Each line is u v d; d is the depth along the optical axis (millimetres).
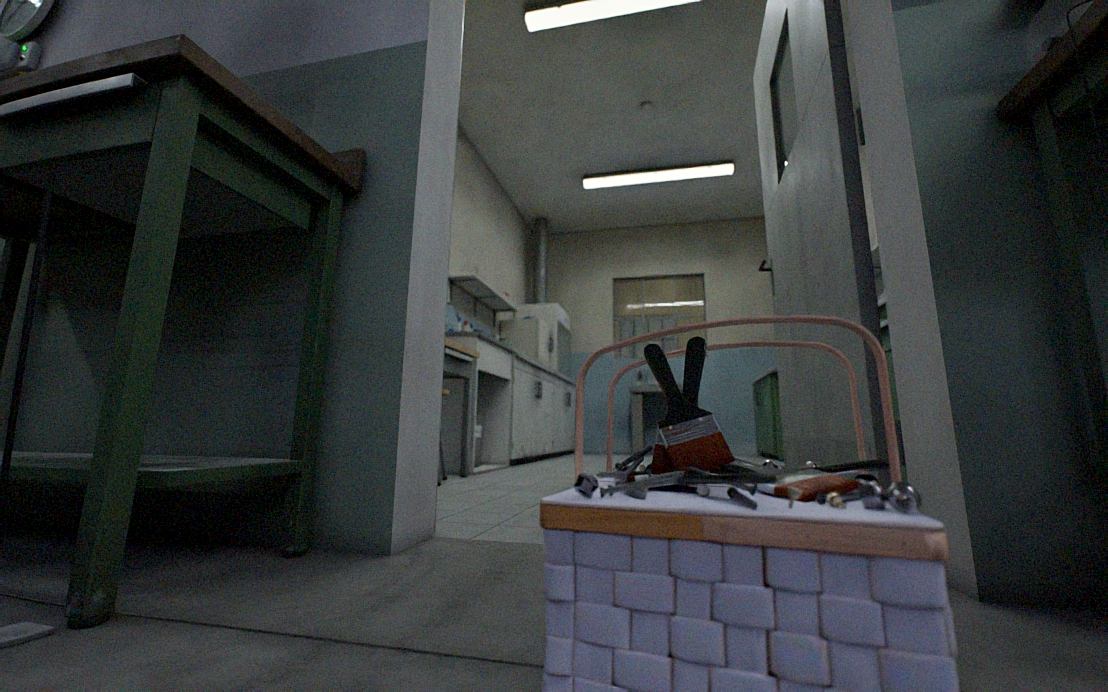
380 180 1232
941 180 921
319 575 892
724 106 4072
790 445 2001
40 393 1373
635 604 427
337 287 1201
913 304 963
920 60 973
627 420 6068
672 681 407
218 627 656
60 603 736
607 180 5162
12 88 860
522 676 533
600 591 443
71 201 1033
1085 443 794
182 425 1234
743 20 3212
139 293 730
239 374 1222
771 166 2153
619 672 422
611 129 4412
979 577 794
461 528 1342
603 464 4086
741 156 4812
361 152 1229
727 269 6128
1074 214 794
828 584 376
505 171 5157
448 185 1385
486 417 3701
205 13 1516
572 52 3508
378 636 632
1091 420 798
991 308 862
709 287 6139
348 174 1175
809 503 458
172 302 1321
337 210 1176
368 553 1051
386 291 1165
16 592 776
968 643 628
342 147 1283
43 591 787
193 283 1316
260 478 1150
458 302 4257
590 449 6108
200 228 1156
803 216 1639
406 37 1303
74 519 1259
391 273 1171
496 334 5035
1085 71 756
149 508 1209
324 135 1305
